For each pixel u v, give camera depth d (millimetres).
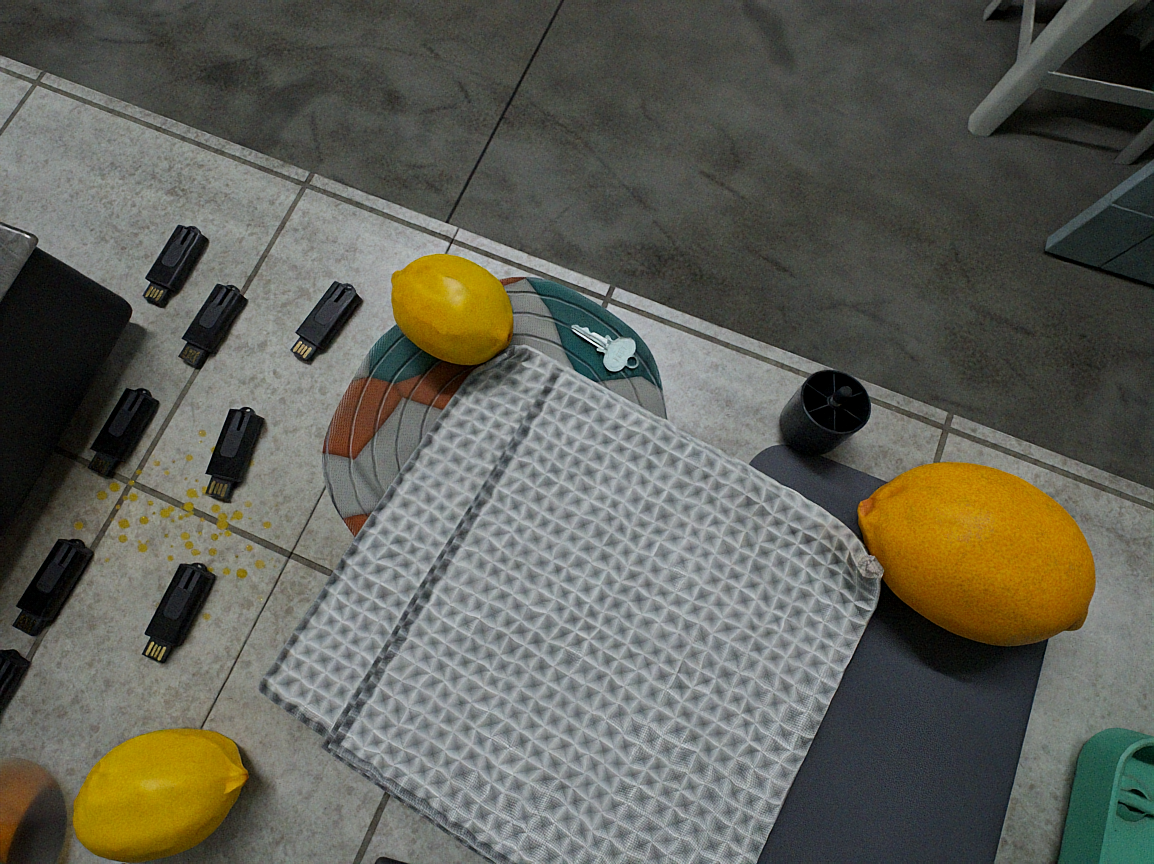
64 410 316
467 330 297
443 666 298
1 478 297
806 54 1339
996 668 299
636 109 1316
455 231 364
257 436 334
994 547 244
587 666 297
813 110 1307
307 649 306
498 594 303
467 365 341
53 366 302
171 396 343
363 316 352
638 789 281
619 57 1347
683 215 1256
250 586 319
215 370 347
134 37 1384
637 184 1274
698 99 1318
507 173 1286
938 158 1275
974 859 281
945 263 1220
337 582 313
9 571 323
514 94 1330
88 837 248
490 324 303
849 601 292
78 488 333
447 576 305
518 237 1252
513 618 300
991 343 1181
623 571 304
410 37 1370
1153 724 296
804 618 296
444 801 285
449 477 322
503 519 311
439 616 301
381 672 298
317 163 1300
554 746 289
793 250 1233
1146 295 1197
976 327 1189
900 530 264
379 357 343
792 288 1215
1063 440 1135
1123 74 1312
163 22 1392
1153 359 1167
